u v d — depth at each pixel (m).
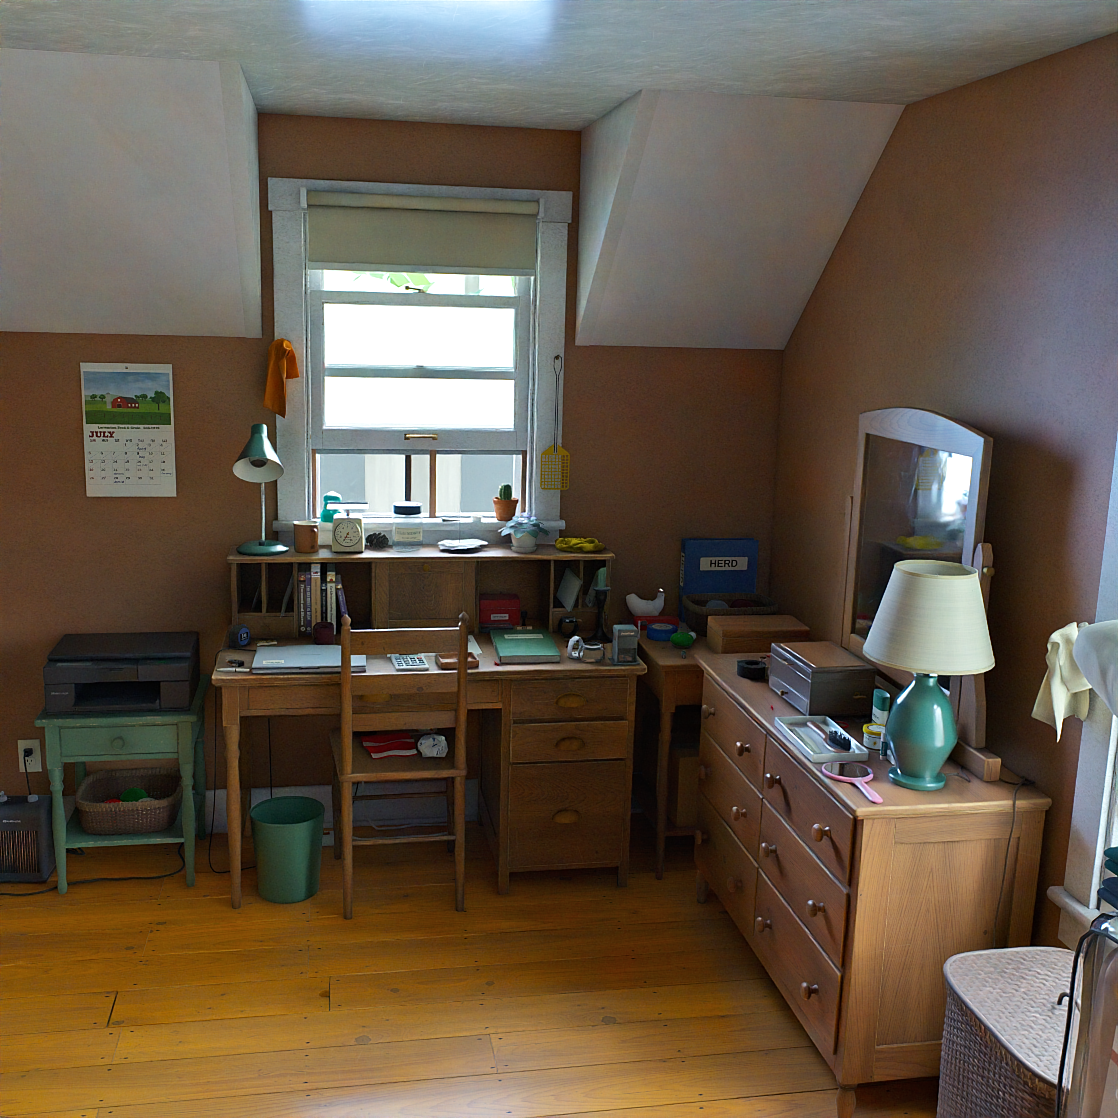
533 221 4.037
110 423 3.952
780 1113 2.852
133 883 3.887
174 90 3.117
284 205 3.902
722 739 3.538
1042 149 2.746
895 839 2.648
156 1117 2.776
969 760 2.822
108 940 3.538
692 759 3.987
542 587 4.252
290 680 3.582
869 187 3.624
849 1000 2.710
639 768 4.544
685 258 3.855
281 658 3.665
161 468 4.007
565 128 3.999
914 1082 2.982
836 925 2.748
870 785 2.725
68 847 3.781
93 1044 3.041
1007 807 2.660
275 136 3.877
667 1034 3.152
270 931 3.613
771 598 4.463
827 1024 2.803
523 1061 3.022
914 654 2.584
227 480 4.064
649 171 3.517
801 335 4.156
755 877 3.272
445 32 2.662
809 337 4.087
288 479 4.082
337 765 3.716
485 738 4.228
